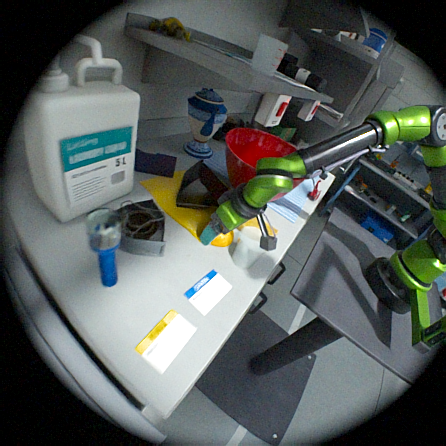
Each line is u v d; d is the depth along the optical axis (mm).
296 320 1483
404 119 305
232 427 898
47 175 313
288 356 887
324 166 330
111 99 325
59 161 306
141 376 269
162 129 769
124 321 314
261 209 395
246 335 1271
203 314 367
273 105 510
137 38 440
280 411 1007
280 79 520
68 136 296
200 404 936
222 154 857
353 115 1404
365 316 474
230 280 441
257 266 495
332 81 1411
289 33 997
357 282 554
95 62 204
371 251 698
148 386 263
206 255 466
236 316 388
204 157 766
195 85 502
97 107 310
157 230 429
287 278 1747
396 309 511
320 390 1164
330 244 638
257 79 365
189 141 841
